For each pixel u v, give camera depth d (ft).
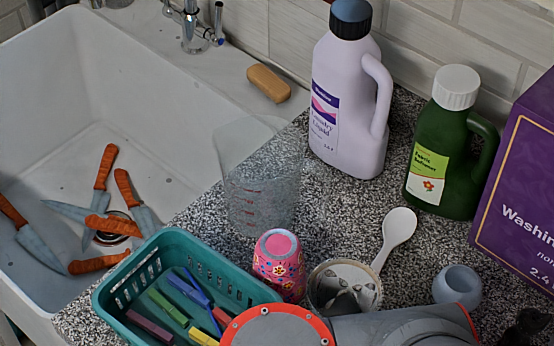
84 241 4.909
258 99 4.336
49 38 4.911
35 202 5.137
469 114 3.194
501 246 3.350
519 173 3.011
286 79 4.446
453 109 3.130
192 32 4.487
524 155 2.935
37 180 5.265
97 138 5.526
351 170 3.734
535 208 3.058
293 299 3.279
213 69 4.508
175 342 3.171
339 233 3.552
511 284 3.363
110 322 2.977
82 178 5.275
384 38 3.764
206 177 5.021
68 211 5.049
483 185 3.411
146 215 4.950
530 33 3.139
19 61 4.816
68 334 3.214
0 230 4.984
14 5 5.846
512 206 3.150
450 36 3.454
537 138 2.837
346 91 3.403
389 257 3.461
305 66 4.350
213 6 4.646
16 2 5.846
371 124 3.515
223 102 4.376
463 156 3.343
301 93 4.367
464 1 3.281
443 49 3.530
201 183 5.118
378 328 2.466
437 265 3.431
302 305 3.299
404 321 2.362
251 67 4.352
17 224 4.954
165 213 5.068
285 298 3.250
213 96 4.416
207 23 4.812
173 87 4.680
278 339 2.427
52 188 5.217
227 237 3.540
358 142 3.563
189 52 4.586
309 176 3.783
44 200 5.112
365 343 2.422
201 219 3.610
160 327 3.218
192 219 3.611
